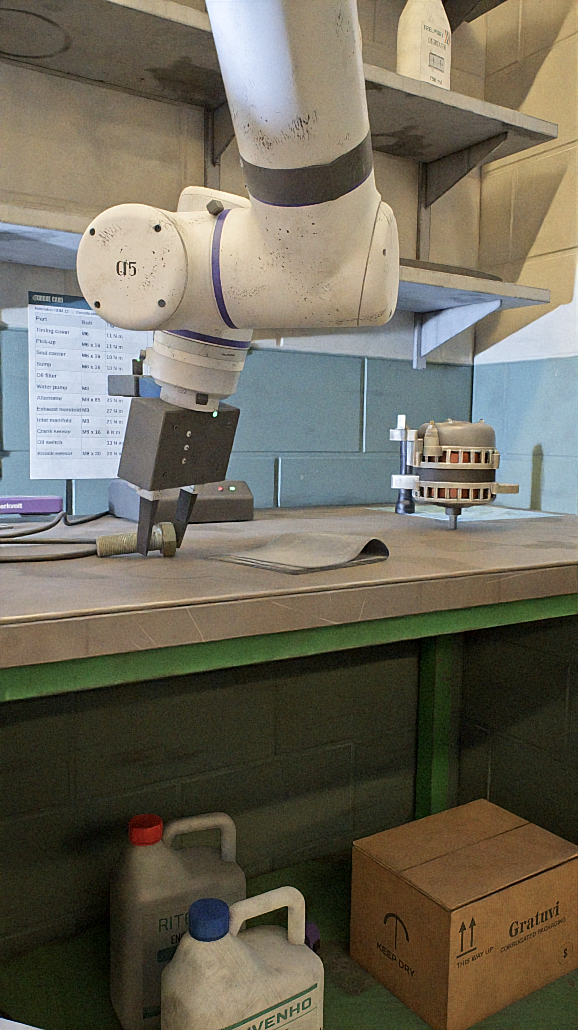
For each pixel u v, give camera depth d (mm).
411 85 1336
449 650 1761
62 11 1094
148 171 1383
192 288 665
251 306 678
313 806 1686
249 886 1565
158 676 733
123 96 1349
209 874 1214
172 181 1407
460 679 1882
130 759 1460
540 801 1694
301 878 1597
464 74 1731
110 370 1376
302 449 1596
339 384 1628
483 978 1208
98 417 1372
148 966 1163
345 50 539
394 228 678
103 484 1389
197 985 947
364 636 854
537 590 924
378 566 881
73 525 1203
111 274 659
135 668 721
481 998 1210
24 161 1276
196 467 892
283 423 1568
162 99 1387
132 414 841
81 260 663
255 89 545
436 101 1368
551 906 1286
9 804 1352
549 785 1672
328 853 1718
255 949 1032
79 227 1072
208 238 669
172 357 824
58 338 1326
